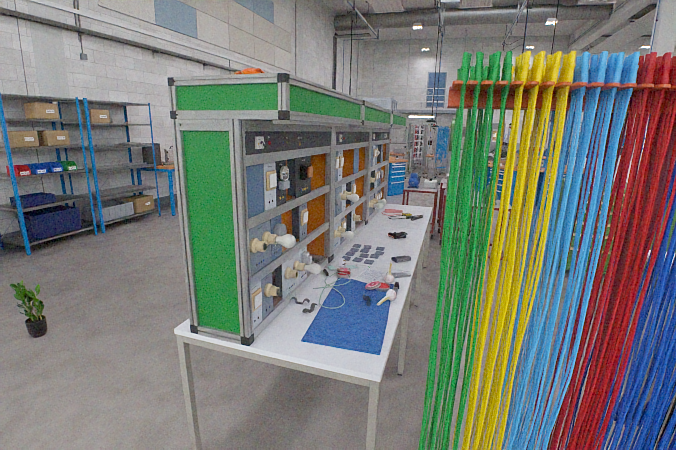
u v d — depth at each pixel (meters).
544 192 0.543
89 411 1.997
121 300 3.322
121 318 3.009
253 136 1.320
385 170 4.184
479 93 0.563
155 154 6.462
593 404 0.642
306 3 12.748
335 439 1.884
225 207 1.321
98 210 5.294
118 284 3.657
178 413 2.021
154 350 2.594
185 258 1.421
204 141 1.280
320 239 2.350
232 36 8.803
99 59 5.588
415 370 2.458
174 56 7.073
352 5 12.381
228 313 1.443
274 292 1.541
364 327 1.588
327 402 2.148
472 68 0.614
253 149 1.329
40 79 4.777
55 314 3.024
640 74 0.470
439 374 0.779
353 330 1.563
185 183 1.341
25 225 4.562
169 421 1.961
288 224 2.309
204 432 1.899
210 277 1.425
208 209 1.347
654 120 0.463
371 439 1.364
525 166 0.524
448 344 0.661
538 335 0.574
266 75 1.132
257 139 1.334
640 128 0.468
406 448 1.835
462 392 0.669
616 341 0.602
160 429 1.903
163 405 2.075
